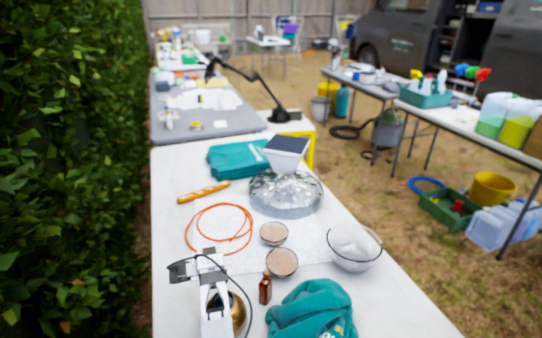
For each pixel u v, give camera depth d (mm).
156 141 1746
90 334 1104
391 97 2564
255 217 1129
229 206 1187
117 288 1223
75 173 927
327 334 653
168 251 982
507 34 3305
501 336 1478
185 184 1332
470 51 4367
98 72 1261
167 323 766
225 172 1329
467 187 2601
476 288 1723
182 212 1159
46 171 806
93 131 1537
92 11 1627
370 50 5636
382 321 774
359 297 835
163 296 834
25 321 714
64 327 767
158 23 7989
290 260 900
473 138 1855
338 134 3565
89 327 1106
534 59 3108
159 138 1761
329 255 965
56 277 746
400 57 4939
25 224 576
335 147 3302
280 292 848
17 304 496
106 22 1685
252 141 1587
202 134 1822
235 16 8500
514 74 3309
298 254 968
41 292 740
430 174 2828
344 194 2537
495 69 3489
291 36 7406
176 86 2779
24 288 490
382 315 788
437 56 4600
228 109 2212
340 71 3380
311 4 9105
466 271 1827
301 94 5135
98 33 1299
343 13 9475
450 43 4245
